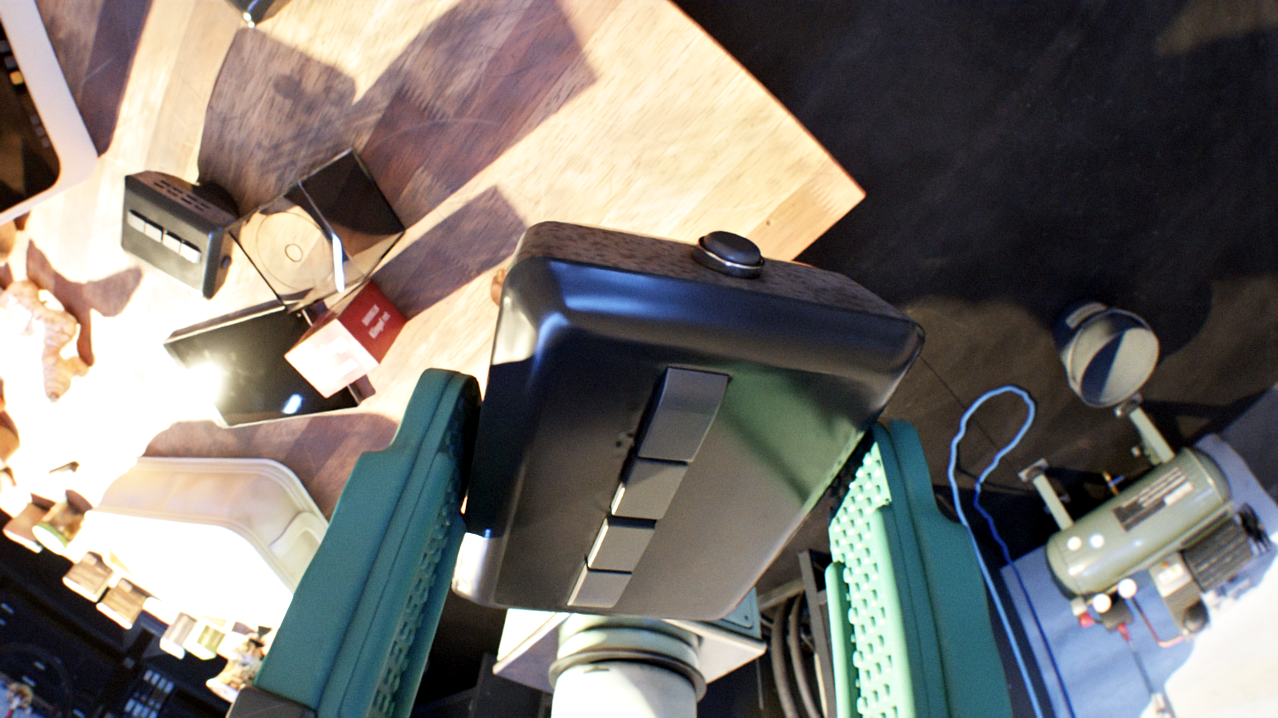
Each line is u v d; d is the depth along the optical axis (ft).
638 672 1.543
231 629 3.229
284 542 1.906
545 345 0.269
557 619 1.733
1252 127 2.428
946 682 0.203
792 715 4.607
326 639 0.242
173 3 1.148
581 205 1.267
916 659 0.215
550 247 0.276
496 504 0.341
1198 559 2.815
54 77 1.267
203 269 1.299
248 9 0.933
